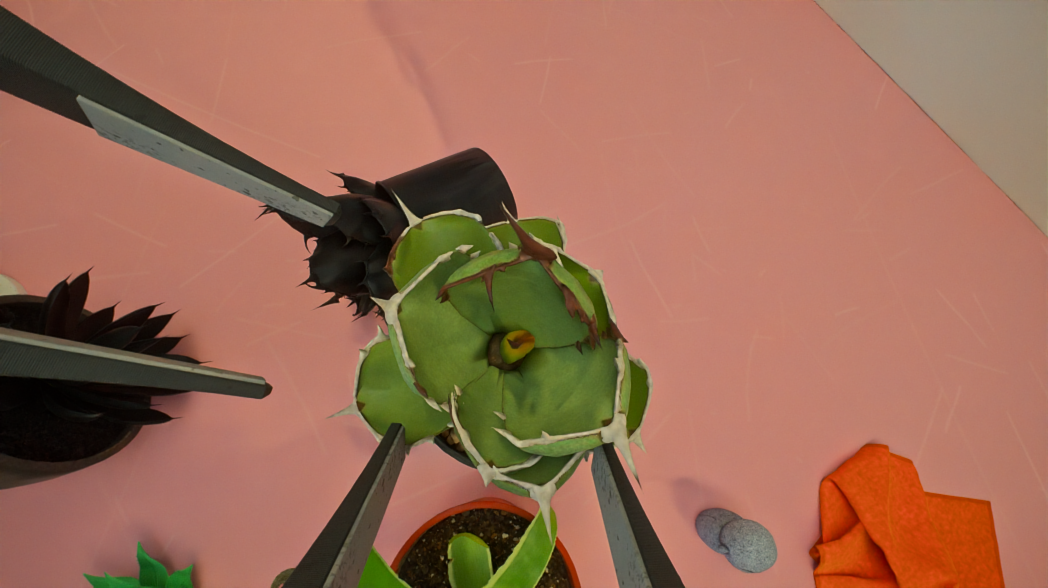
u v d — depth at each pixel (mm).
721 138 511
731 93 534
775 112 529
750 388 421
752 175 498
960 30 475
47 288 409
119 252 424
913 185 508
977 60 475
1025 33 433
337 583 76
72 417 290
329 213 109
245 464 373
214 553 352
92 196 441
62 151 454
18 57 71
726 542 325
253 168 96
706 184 490
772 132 519
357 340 412
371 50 520
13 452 271
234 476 370
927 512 384
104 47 498
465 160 364
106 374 76
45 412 302
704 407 413
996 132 491
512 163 483
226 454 375
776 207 487
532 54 533
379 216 301
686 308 443
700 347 431
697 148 505
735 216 480
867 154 518
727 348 432
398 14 540
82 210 435
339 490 372
